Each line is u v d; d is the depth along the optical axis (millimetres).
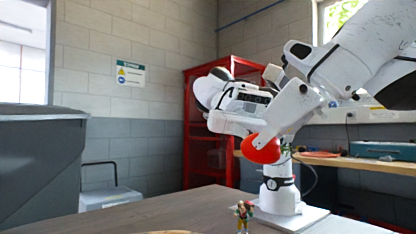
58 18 2001
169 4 2754
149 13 2575
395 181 1778
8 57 5232
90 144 2126
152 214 945
